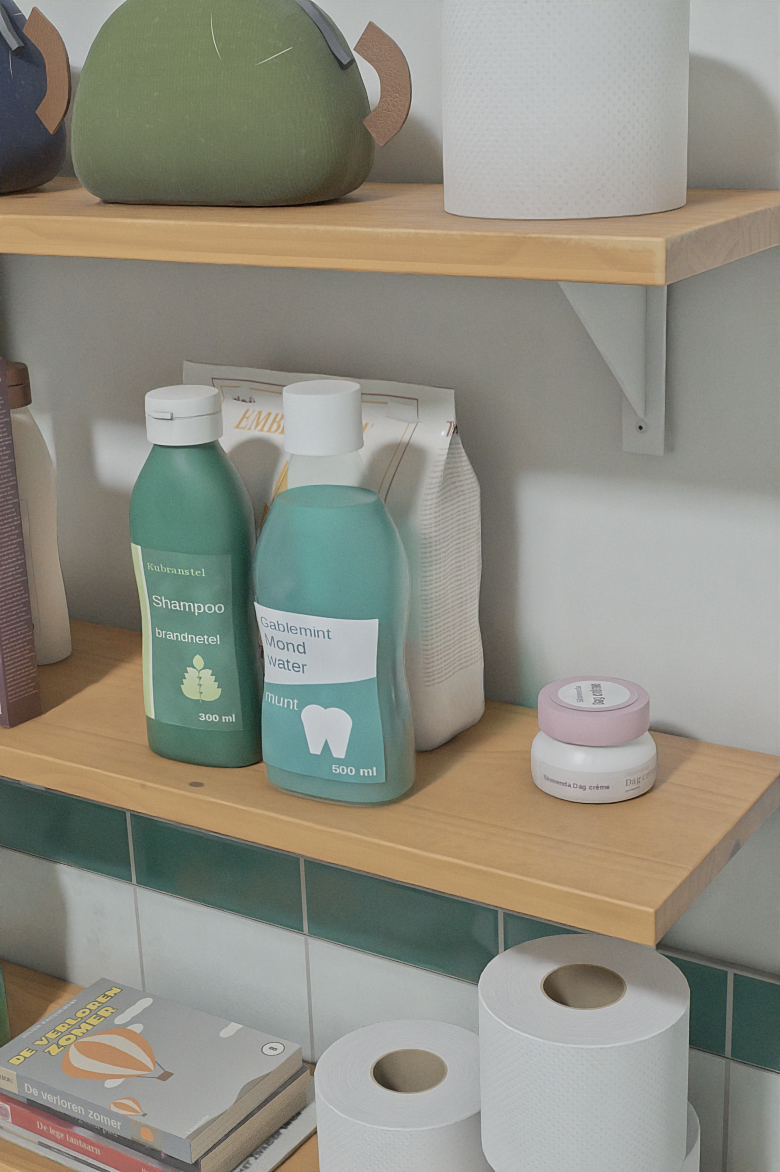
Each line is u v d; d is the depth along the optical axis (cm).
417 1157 95.8
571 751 87.2
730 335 88.1
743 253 75.0
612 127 73.2
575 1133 87.1
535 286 93.2
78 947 128.3
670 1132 89.1
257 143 82.1
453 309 96.3
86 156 87.3
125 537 114.8
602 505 94.8
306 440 83.1
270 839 88.3
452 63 75.4
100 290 109.7
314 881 113.5
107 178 87.0
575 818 86.0
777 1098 99.0
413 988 111.5
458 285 95.7
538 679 100.4
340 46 82.7
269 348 103.9
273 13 81.4
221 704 91.9
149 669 93.5
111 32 85.2
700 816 85.7
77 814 124.1
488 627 101.2
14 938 132.0
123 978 126.5
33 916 130.0
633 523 94.1
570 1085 86.3
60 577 109.2
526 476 96.9
